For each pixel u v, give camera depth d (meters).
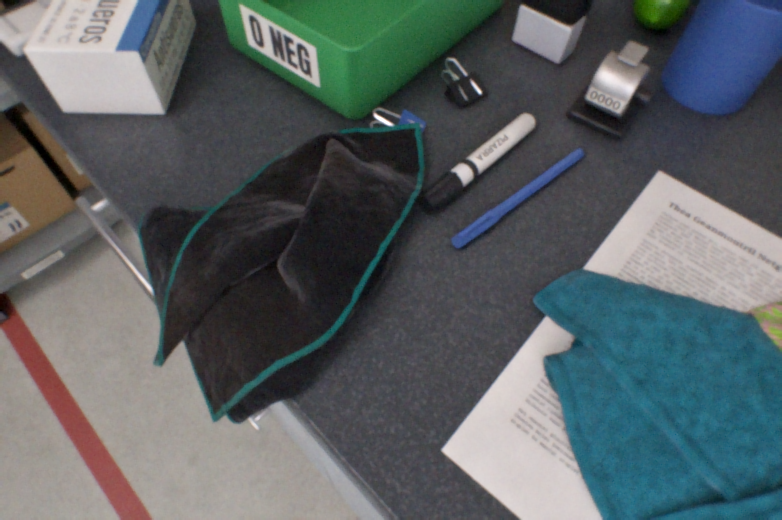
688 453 0.296
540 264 0.389
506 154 0.446
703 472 0.291
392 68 0.451
